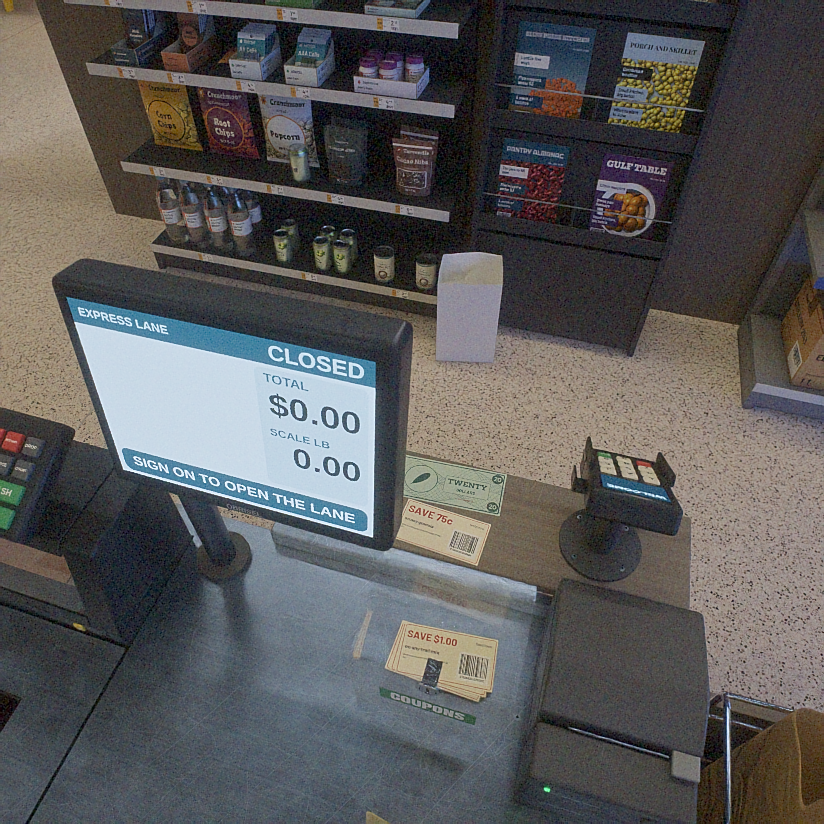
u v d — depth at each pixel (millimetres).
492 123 1870
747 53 1732
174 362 487
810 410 2044
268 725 679
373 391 446
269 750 663
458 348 2211
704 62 1673
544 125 1832
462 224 2321
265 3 1723
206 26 1966
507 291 2229
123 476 603
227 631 747
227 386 486
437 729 677
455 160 2169
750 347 2170
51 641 739
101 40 2272
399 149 2010
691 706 556
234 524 842
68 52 2347
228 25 2047
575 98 1810
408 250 2489
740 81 1788
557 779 541
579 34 1710
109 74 2007
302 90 1863
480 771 650
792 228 1984
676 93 1733
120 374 513
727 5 1541
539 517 802
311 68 1823
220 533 746
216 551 764
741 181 1991
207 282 475
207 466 554
